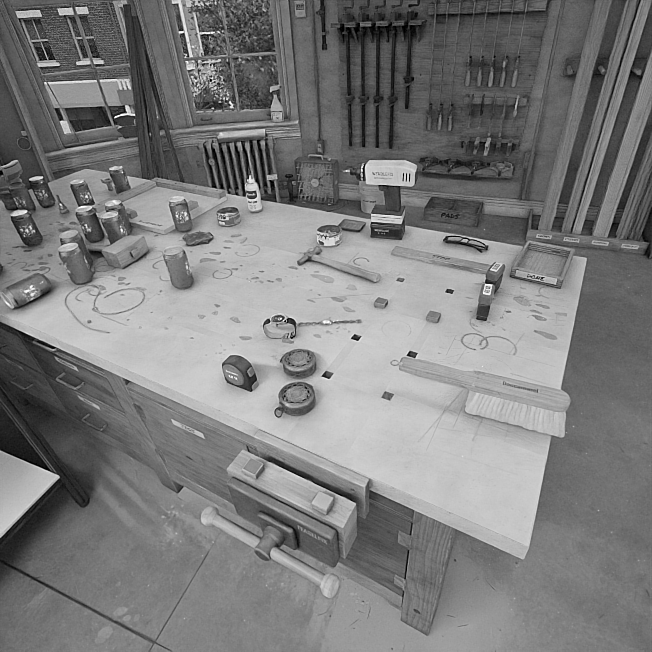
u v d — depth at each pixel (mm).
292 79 3550
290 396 931
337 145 3766
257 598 1443
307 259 1427
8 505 1503
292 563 755
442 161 3414
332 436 881
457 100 3208
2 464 1638
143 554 1576
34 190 1873
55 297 1347
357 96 3451
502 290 1247
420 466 816
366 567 1266
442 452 837
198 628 1384
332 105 3582
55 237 1686
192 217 1748
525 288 1248
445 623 1359
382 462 827
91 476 1844
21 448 1980
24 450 1970
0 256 1585
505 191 3477
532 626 1340
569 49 2817
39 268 1498
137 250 1482
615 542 1520
